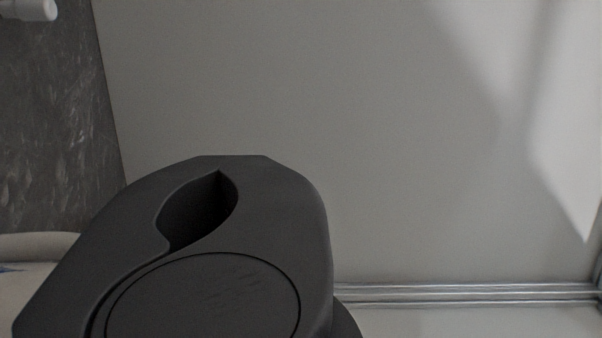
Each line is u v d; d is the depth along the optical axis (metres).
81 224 0.698
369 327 0.932
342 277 0.989
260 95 0.808
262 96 0.809
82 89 0.705
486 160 0.869
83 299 0.093
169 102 0.812
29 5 0.488
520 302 0.974
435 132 0.843
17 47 0.542
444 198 0.905
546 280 0.997
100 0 0.736
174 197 0.136
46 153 0.602
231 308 0.091
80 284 0.097
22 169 0.549
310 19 0.752
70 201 0.665
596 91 0.812
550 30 0.764
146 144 0.847
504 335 0.911
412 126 0.837
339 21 0.754
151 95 0.806
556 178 0.888
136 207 0.126
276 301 0.092
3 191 0.513
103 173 0.779
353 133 0.842
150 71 0.787
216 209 0.163
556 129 0.843
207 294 0.094
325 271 0.101
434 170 0.878
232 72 0.790
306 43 0.769
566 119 0.835
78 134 0.691
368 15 0.751
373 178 0.884
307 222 0.118
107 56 0.775
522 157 0.867
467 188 0.896
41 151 0.590
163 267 0.102
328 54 0.778
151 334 0.085
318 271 0.101
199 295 0.094
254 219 0.120
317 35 0.764
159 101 0.811
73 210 0.673
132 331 0.085
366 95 0.810
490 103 0.820
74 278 0.099
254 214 0.122
